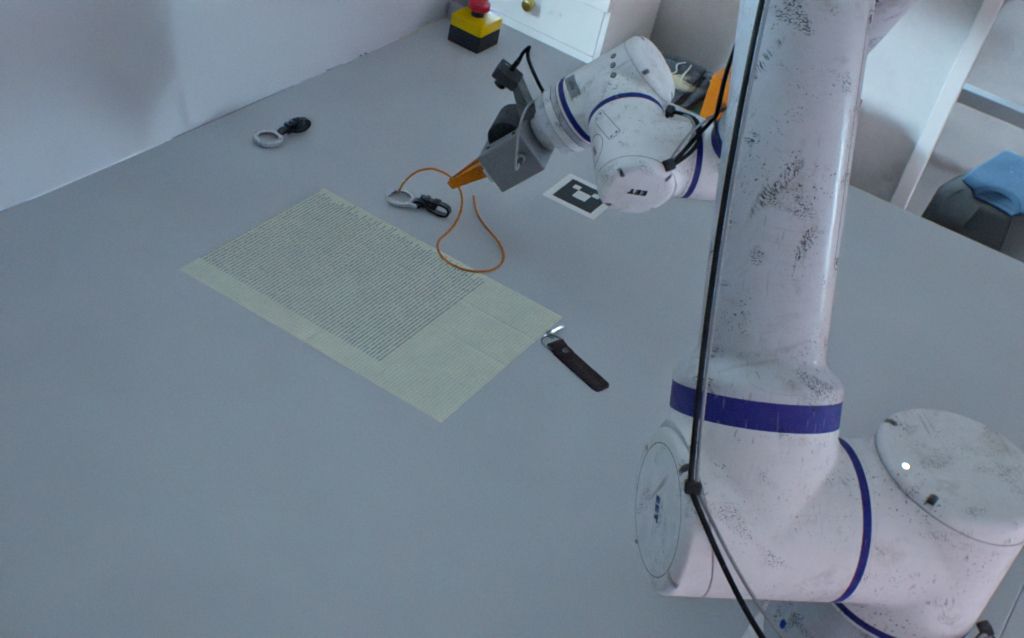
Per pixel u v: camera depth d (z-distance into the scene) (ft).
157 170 6.240
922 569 4.017
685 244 6.638
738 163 3.733
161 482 4.703
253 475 4.811
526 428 5.299
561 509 4.976
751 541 3.876
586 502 5.032
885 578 4.013
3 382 4.951
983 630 4.293
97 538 4.458
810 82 3.804
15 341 5.136
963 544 3.965
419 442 5.114
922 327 6.451
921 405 5.946
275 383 5.223
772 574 3.934
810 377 3.904
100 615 4.222
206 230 5.940
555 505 4.986
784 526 3.894
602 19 10.779
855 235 7.032
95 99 5.913
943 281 6.828
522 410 5.382
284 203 6.231
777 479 3.870
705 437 3.919
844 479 3.985
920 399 5.980
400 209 6.385
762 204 3.862
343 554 4.597
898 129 10.878
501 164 5.950
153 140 6.374
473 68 7.714
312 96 7.082
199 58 6.373
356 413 5.175
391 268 5.984
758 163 3.862
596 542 4.877
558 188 6.830
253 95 6.875
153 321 5.379
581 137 5.851
